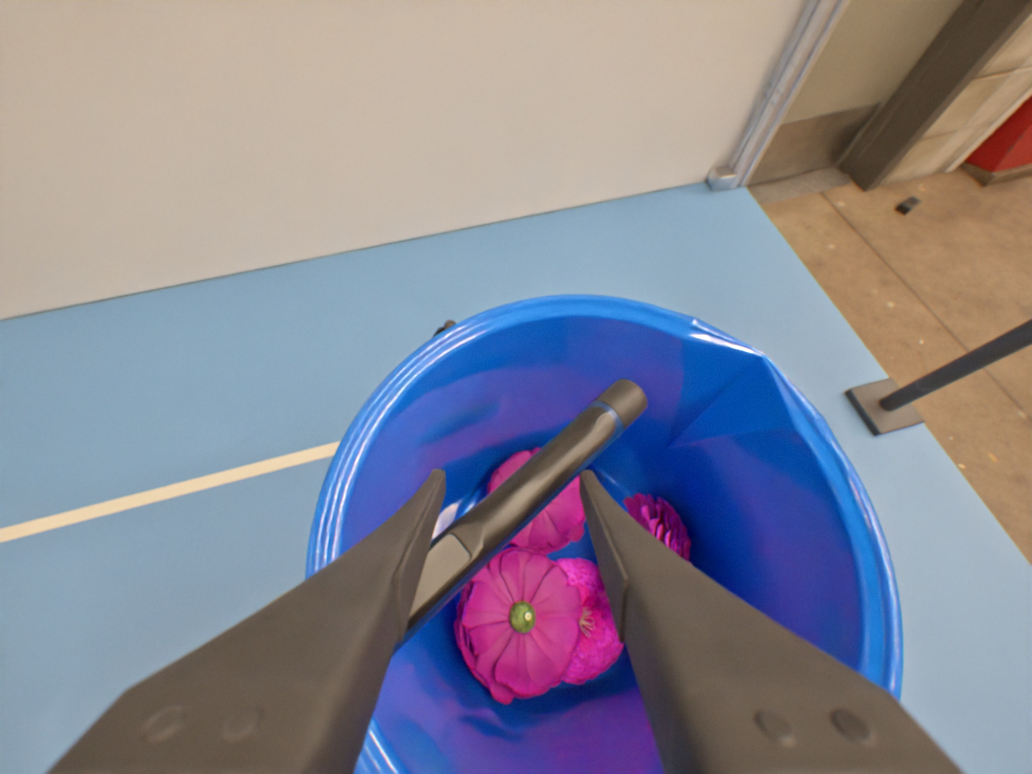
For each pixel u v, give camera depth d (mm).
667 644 75
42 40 356
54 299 572
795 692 65
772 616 243
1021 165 1680
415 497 133
